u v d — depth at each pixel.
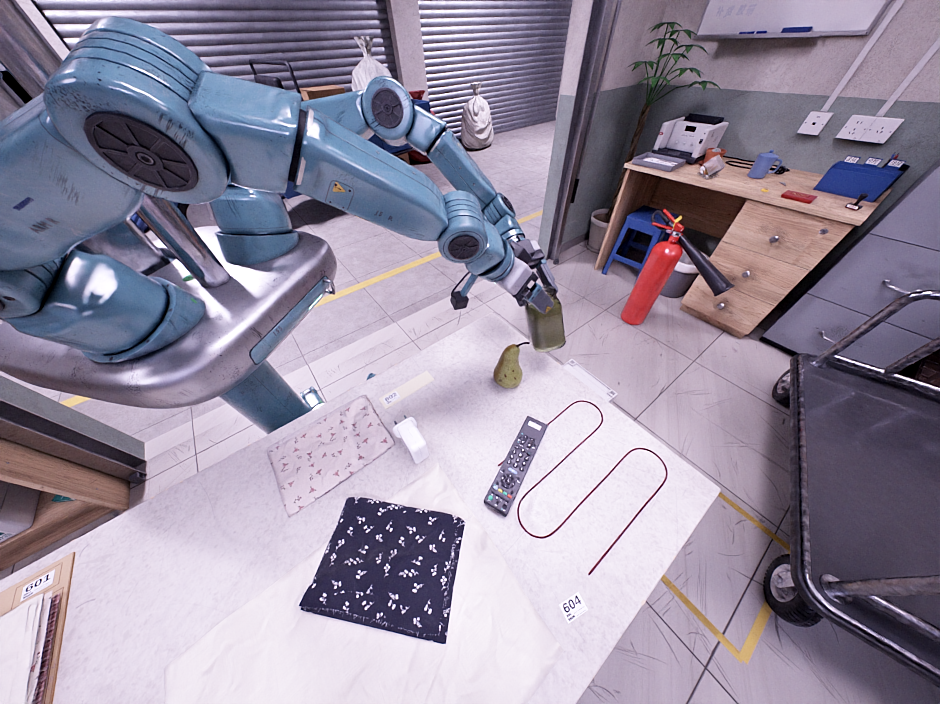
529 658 0.379
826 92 1.405
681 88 1.795
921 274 1.184
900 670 0.862
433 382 0.684
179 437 1.441
